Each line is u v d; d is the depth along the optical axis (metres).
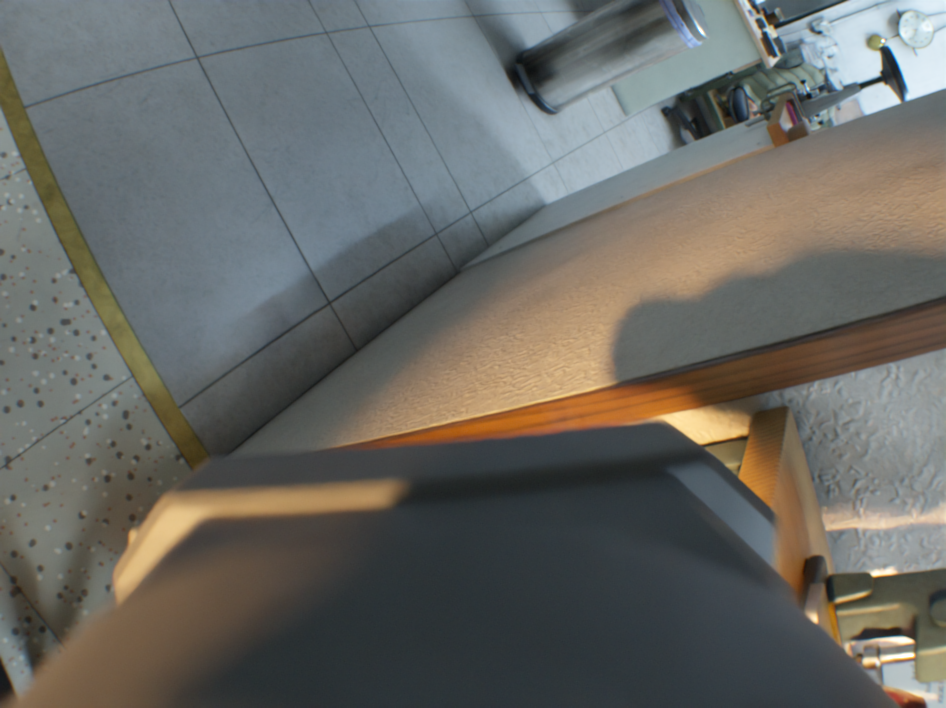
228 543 0.081
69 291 0.873
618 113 2.813
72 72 0.921
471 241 1.701
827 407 0.429
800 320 0.435
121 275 0.951
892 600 0.333
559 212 1.696
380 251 1.433
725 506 0.098
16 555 0.717
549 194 2.092
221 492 0.096
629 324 0.625
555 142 2.228
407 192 1.550
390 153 1.535
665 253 0.799
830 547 0.481
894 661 0.303
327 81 1.420
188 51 1.128
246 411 1.085
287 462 0.111
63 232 0.878
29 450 0.773
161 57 1.076
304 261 1.261
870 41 3.243
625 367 0.533
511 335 0.815
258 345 1.135
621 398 0.510
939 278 0.366
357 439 0.738
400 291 1.453
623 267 0.842
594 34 1.942
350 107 1.462
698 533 0.074
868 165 0.688
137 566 0.095
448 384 0.756
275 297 1.188
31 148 0.847
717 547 0.069
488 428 0.601
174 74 1.095
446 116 1.754
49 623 0.725
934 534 0.421
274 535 0.084
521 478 0.097
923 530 0.426
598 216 1.350
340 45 1.482
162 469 0.937
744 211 0.790
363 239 1.400
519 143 2.028
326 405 0.993
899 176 0.591
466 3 2.017
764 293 0.516
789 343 0.417
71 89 0.917
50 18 0.889
